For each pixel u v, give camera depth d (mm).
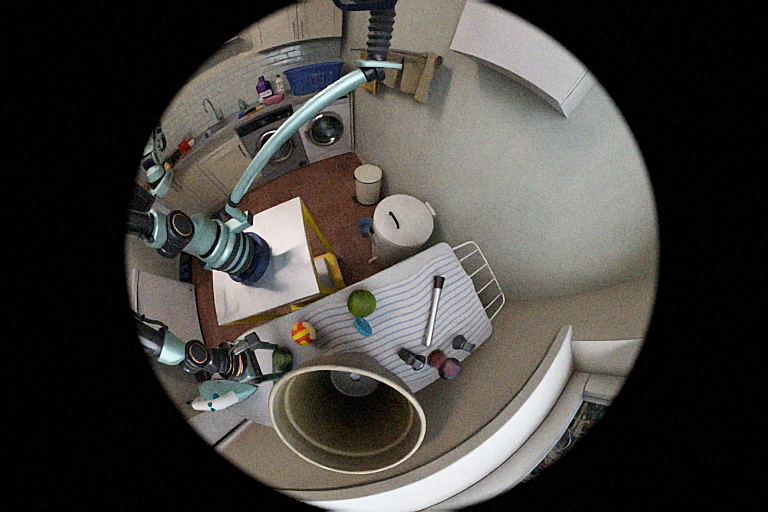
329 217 1403
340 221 1405
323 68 634
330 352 324
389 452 117
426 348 362
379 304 388
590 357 111
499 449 84
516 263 511
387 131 925
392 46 371
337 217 1415
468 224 699
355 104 1109
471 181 566
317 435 130
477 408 198
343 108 1133
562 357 160
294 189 1457
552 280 365
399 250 790
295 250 422
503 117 296
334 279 1013
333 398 245
